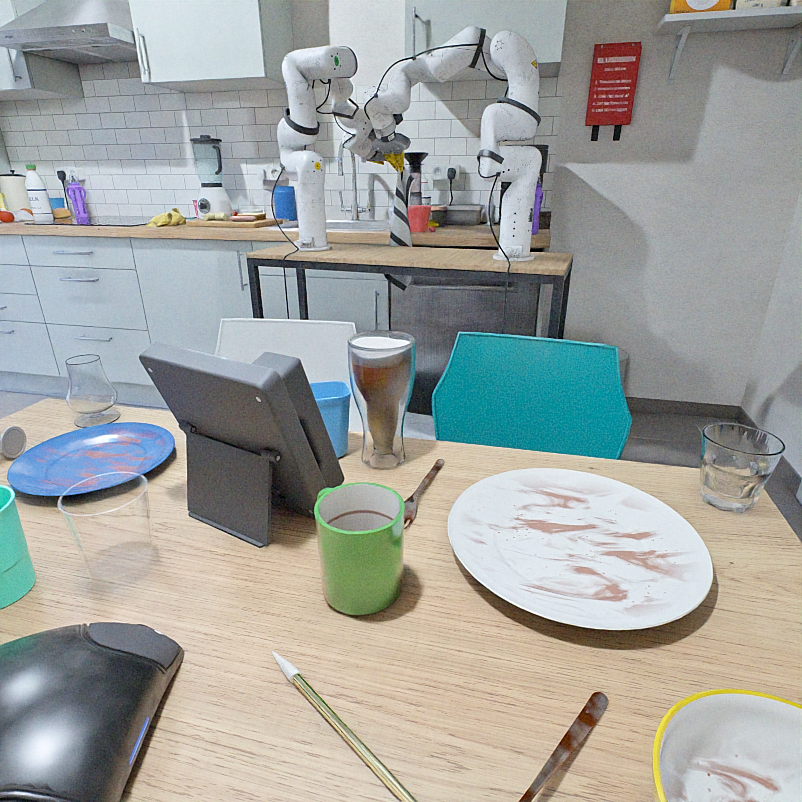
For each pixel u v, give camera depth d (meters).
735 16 1.880
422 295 2.164
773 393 2.275
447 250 1.818
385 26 2.340
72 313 2.617
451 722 0.394
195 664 0.441
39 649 0.384
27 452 0.741
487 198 2.504
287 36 2.387
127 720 0.355
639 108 2.234
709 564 0.518
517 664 0.440
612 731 0.387
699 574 0.508
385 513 0.521
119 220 2.642
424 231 2.096
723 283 2.412
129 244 2.391
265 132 2.632
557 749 0.365
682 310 2.497
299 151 1.755
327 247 1.839
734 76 2.118
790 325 2.184
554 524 0.606
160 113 2.721
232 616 0.489
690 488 0.683
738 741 0.348
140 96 2.712
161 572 0.543
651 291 2.498
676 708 0.333
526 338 1.144
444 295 2.142
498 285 2.075
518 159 1.489
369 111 1.682
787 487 2.056
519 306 2.087
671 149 2.262
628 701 0.408
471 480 0.703
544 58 1.971
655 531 0.584
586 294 2.573
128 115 2.766
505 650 0.453
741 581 0.528
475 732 0.386
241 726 0.391
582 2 2.142
